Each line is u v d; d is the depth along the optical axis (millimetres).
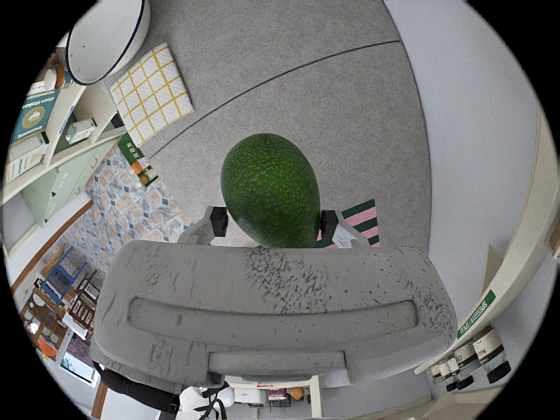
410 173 351
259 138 115
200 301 75
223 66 244
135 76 220
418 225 429
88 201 1302
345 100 279
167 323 67
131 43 146
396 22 182
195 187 365
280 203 109
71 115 577
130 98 241
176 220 1499
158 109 265
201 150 324
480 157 180
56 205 794
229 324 71
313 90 272
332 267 95
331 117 297
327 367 51
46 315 1661
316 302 80
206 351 59
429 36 144
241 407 893
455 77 153
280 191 107
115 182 1271
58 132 348
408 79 245
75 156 622
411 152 325
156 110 266
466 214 261
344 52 234
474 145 184
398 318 74
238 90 270
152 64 210
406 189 372
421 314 72
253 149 110
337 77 258
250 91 272
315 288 85
